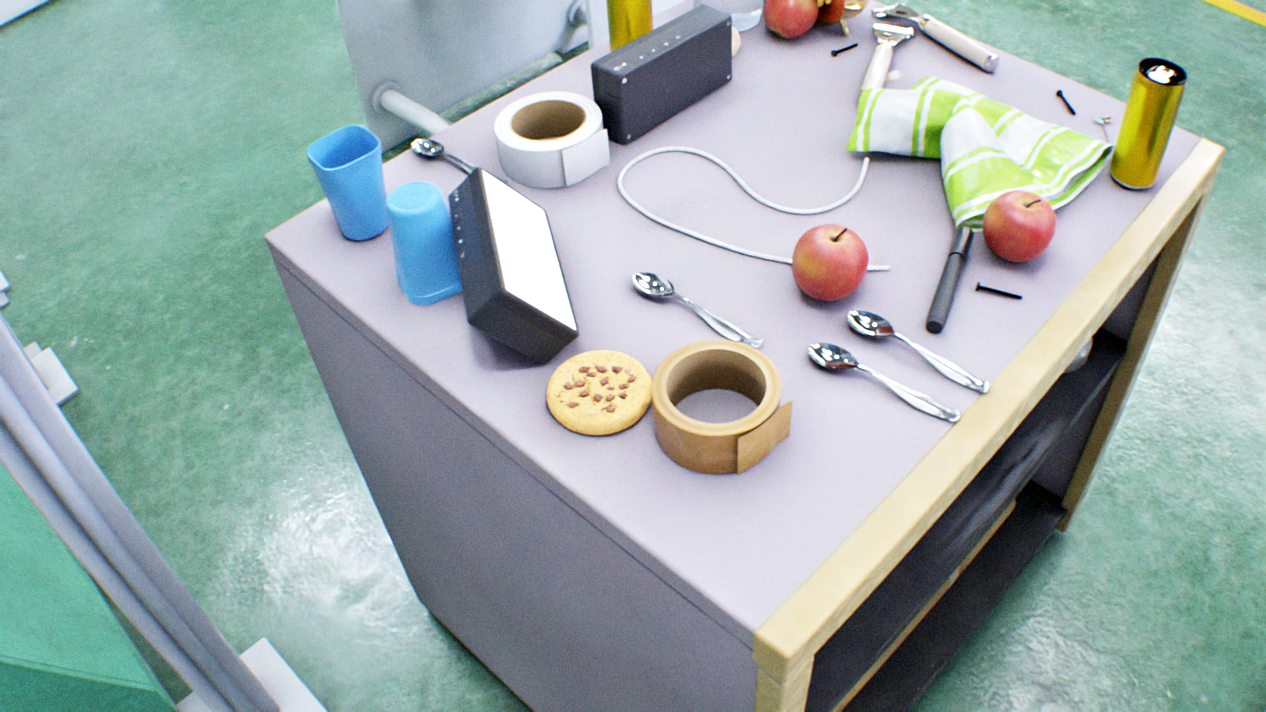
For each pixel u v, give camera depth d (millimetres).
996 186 946
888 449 783
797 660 684
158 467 1768
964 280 911
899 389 817
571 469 785
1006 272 917
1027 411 846
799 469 774
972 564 1469
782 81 1157
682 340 875
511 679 1378
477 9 2412
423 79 2401
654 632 826
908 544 753
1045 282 905
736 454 760
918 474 764
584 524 795
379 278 951
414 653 1498
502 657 1331
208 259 2180
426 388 892
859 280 871
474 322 807
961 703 1396
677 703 897
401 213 861
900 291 905
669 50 1049
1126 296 1244
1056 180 981
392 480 1189
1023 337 858
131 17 3126
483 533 1027
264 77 2736
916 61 1181
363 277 953
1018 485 1133
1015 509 1532
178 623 1142
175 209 2323
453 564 1211
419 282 905
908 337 865
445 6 2336
